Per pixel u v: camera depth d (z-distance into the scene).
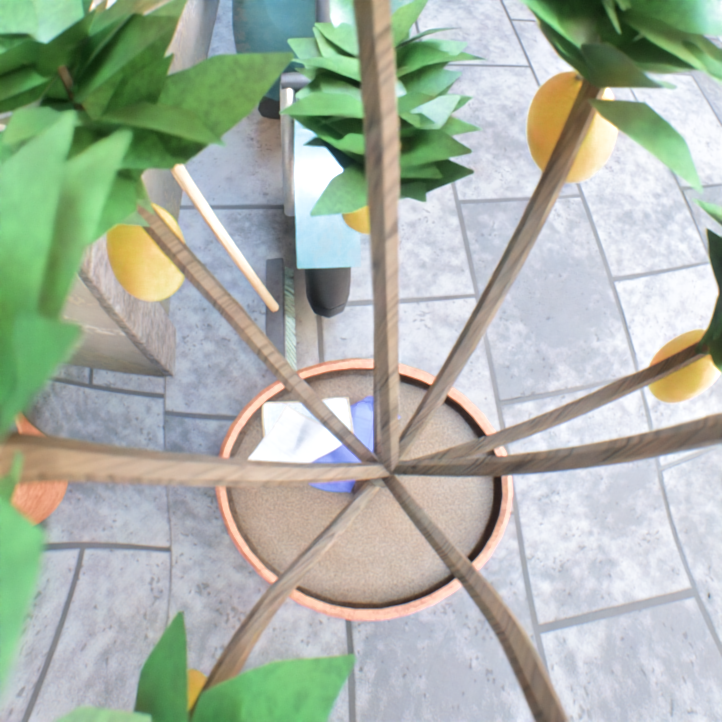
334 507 0.735
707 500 1.006
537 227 0.267
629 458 0.170
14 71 0.211
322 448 0.793
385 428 0.302
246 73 0.244
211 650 0.752
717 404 1.199
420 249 1.510
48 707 0.704
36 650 0.737
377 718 0.719
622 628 0.827
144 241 0.304
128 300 0.920
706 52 0.209
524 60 2.117
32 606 0.767
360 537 0.699
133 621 0.765
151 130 0.228
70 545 0.831
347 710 0.722
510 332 1.360
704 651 0.819
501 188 1.680
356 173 0.401
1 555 0.058
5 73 0.208
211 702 0.151
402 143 0.415
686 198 1.719
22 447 0.090
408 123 0.414
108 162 0.120
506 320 1.383
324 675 0.152
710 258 0.278
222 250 1.443
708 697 0.785
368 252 1.489
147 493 0.950
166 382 1.168
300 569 0.248
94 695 0.711
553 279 1.477
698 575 0.895
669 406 1.208
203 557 0.866
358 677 0.749
